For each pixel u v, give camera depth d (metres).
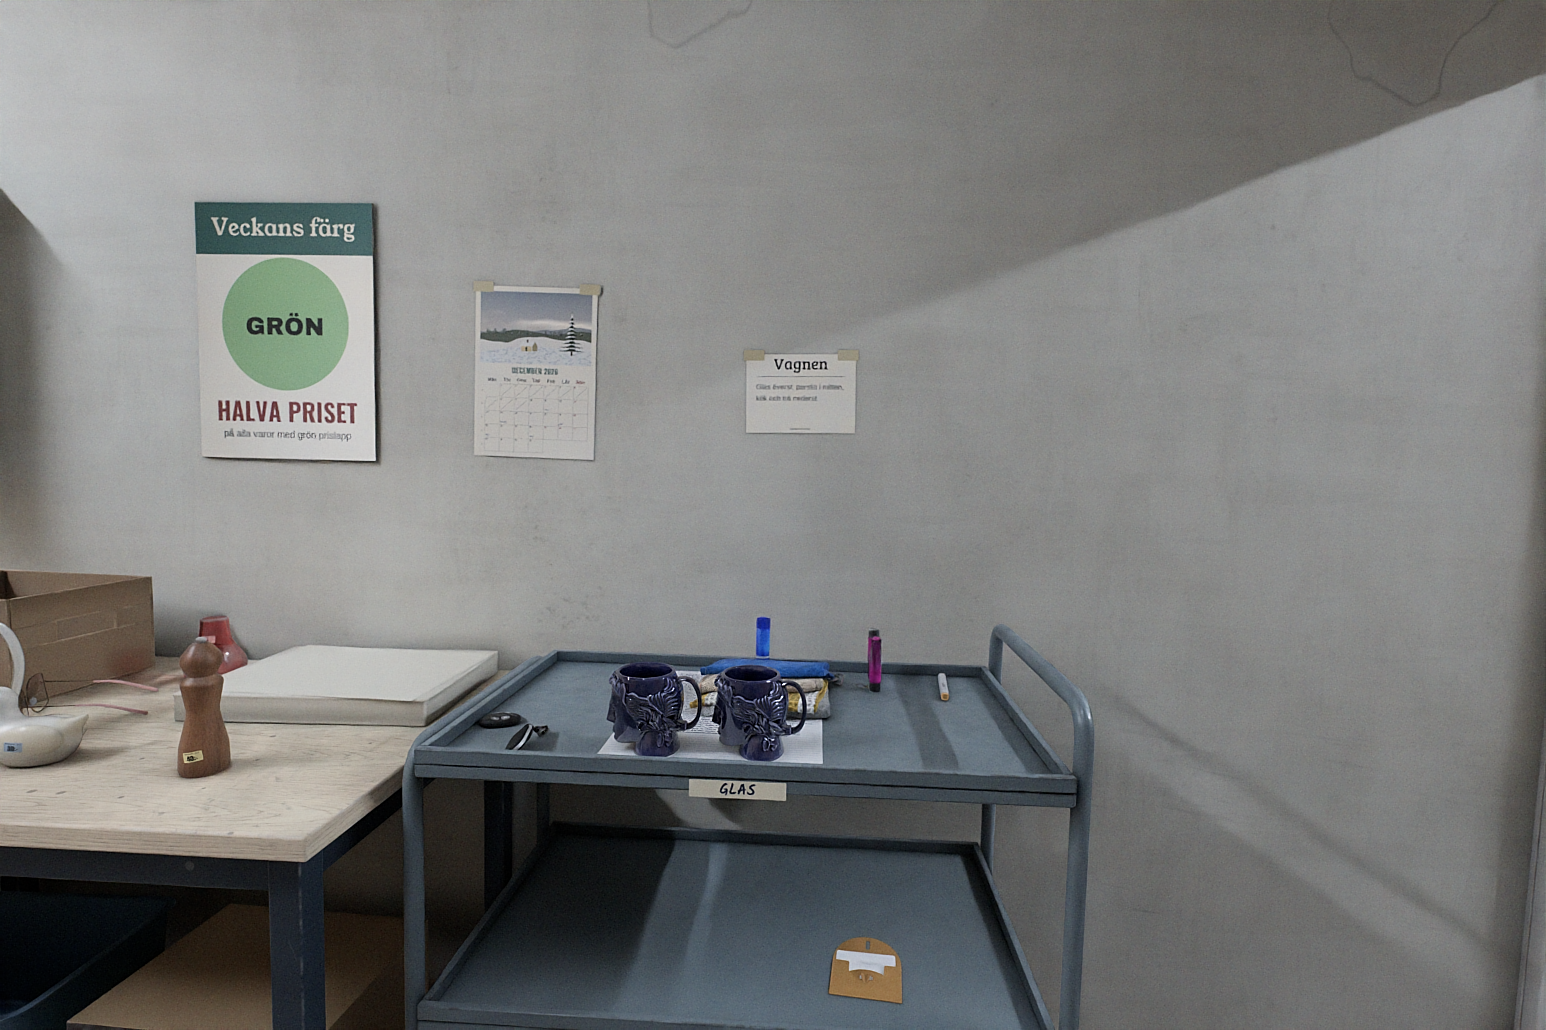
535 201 1.385
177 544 1.468
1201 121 1.314
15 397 1.464
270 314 1.418
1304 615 1.364
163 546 1.470
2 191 1.437
